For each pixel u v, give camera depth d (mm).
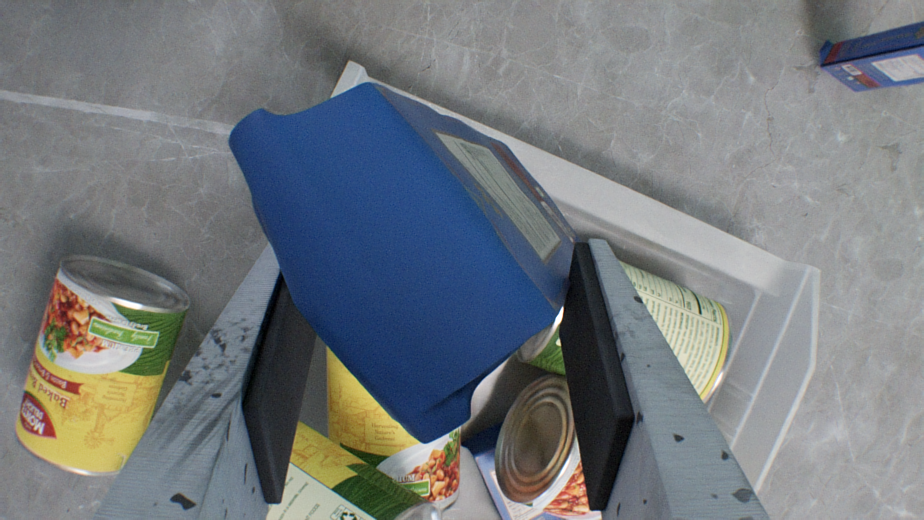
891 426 476
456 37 405
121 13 379
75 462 335
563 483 345
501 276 72
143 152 390
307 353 94
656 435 65
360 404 351
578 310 91
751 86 431
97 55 380
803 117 438
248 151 70
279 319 78
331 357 362
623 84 421
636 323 80
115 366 335
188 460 59
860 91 429
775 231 445
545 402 386
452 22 404
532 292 72
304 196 69
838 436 470
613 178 427
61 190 386
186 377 67
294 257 71
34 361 337
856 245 454
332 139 71
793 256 449
